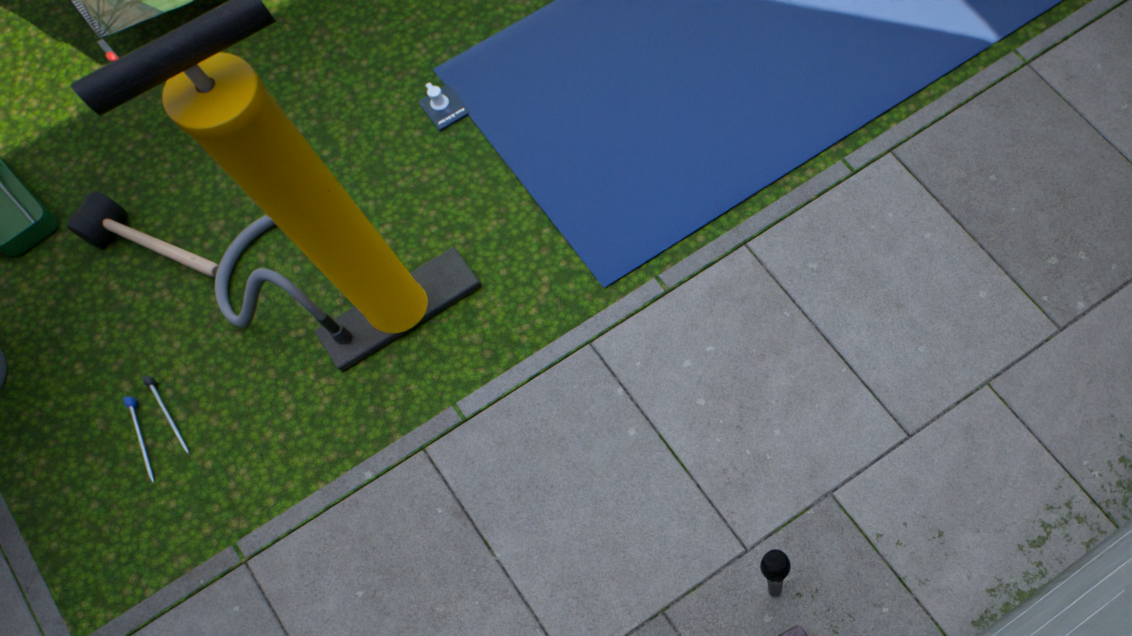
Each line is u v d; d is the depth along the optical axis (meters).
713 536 1.063
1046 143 1.219
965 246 1.174
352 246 0.965
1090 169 1.204
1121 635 0.324
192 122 0.755
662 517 1.071
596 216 1.191
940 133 1.228
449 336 1.153
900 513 1.067
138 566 1.070
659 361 1.135
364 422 1.119
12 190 1.233
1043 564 1.043
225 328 1.164
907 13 1.281
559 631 1.033
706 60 1.265
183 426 1.124
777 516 1.069
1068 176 1.202
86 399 1.138
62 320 1.174
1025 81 1.250
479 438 1.108
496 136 1.236
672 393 1.121
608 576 1.051
